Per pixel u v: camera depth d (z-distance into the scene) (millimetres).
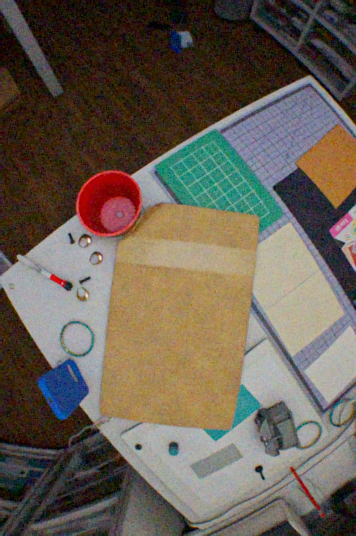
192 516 524
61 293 562
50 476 936
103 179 495
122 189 537
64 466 1021
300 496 524
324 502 512
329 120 584
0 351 1300
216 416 526
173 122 1376
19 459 1128
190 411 528
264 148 578
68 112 1386
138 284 557
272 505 504
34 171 1363
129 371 542
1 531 538
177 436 529
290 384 535
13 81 1286
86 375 550
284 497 525
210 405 528
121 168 1360
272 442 471
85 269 565
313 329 551
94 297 561
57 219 1344
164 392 535
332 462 531
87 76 1403
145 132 1374
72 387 483
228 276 555
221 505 515
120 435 531
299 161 575
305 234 565
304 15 1041
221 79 1396
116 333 550
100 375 550
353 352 547
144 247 555
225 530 500
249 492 528
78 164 1363
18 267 566
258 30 1395
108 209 565
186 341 548
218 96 1388
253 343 554
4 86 1285
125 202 566
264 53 1413
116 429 542
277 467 521
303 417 529
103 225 563
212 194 569
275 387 535
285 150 578
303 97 589
